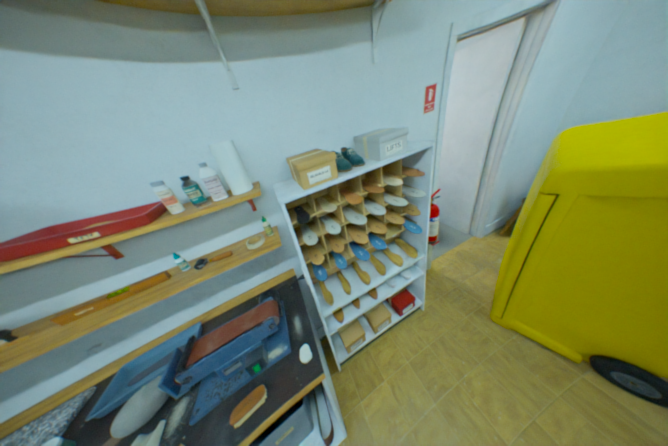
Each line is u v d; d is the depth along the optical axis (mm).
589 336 1329
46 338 829
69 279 924
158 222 781
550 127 2162
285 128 1035
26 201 807
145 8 742
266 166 1062
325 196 1221
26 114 743
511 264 1361
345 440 1291
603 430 1242
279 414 786
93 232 731
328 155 864
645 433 1243
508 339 1564
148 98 805
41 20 701
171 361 817
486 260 2195
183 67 811
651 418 1280
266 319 880
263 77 920
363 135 1130
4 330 834
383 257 1590
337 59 1029
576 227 1101
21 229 829
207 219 1034
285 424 1068
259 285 1291
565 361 1449
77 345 1031
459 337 1613
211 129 906
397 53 1160
